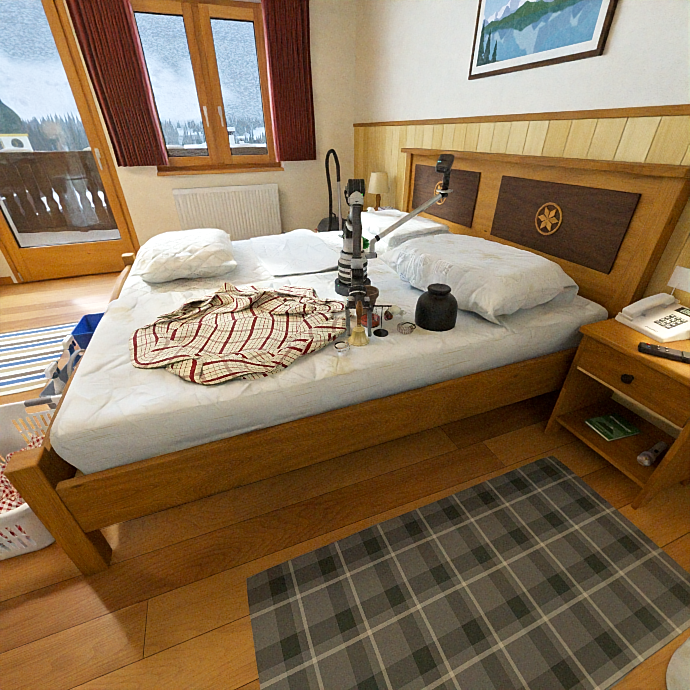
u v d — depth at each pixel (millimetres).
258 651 938
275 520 1260
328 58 3305
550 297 1470
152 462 987
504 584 1071
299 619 998
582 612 1007
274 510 1293
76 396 1004
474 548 1164
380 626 982
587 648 937
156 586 1079
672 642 952
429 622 989
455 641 952
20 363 2127
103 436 918
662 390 1122
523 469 1434
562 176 1609
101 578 1100
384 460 1486
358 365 1157
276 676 894
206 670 910
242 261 2106
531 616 1000
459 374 1332
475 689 870
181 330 1332
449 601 1033
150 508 1059
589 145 1534
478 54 1993
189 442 1041
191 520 1262
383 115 3110
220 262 1814
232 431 1075
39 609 1030
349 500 1326
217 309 1514
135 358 1196
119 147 3014
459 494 1337
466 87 2147
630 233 1394
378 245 2265
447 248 1658
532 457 1493
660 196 1263
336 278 1719
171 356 1157
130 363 1177
